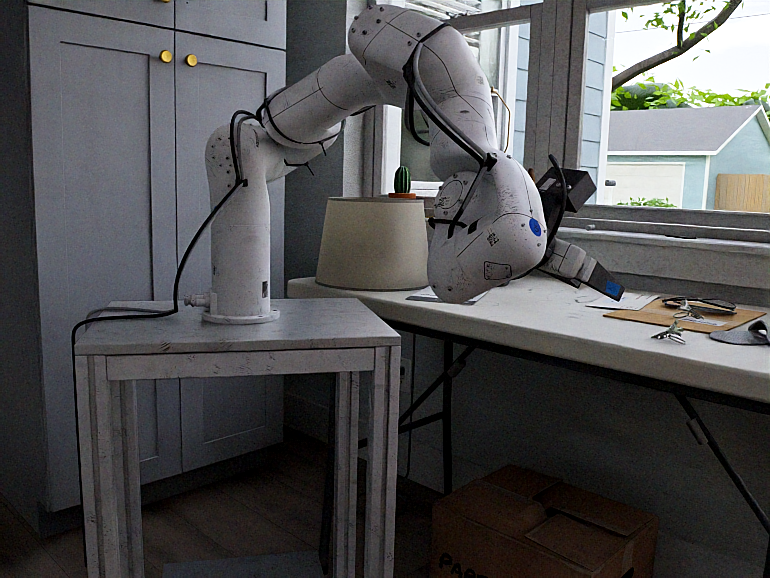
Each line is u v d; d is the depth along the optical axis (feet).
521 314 4.131
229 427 6.801
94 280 5.613
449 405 6.437
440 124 2.344
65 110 5.264
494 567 4.646
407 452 7.299
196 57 5.999
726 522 5.037
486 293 4.896
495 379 6.448
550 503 5.090
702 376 3.099
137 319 3.506
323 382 8.265
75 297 5.515
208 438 6.635
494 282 2.391
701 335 3.660
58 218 5.315
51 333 5.388
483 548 4.695
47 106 5.142
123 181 5.686
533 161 6.316
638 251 5.301
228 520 6.317
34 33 5.001
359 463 7.713
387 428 3.390
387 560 3.489
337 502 4.409
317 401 8.381
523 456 6.299
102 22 5.358
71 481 5.654
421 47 2.555
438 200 2.604
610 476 5.690
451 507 4.922
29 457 5.872
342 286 4.899
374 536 3.449
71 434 5.607
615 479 5.660
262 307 3.561
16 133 5.346
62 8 5.126
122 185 5.684
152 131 5.793
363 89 3.227
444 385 6.412
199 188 6.218
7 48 5.347
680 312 4.121
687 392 3.322
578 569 4.176
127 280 5.825
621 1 5.575
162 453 6.259
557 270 2.754
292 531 6.158
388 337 3.298
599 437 5.732
